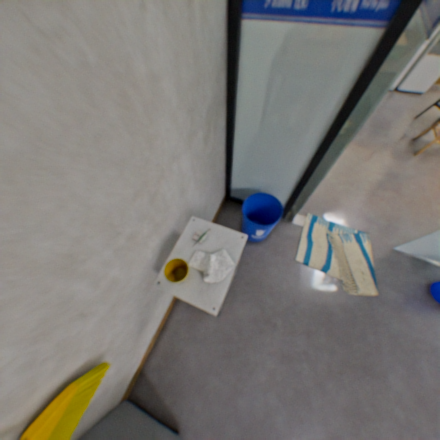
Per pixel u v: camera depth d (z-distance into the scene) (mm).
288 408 1031
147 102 464
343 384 1066
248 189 1516
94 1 293
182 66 538
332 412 1013
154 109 494
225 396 1070
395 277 1328
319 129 899
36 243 337
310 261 1413
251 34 706
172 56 488
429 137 1988
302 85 778
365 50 625
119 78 375
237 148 1201
